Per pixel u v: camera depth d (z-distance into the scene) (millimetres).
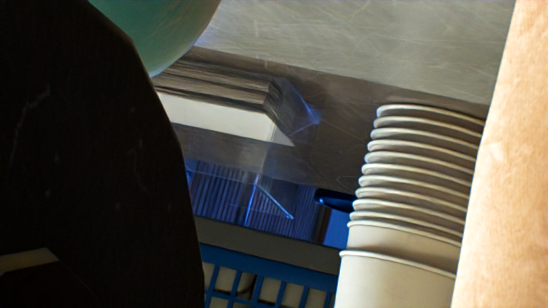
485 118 873
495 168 328
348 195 2724
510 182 316
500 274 309
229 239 2204
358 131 1005
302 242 2177
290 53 807
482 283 319
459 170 871
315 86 910
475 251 329
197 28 142
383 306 858
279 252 2180
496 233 317
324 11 710
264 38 791
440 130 875
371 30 720
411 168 871
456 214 868
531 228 300
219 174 3304
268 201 3833
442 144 873
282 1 713
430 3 653
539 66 328
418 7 664
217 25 791
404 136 883
